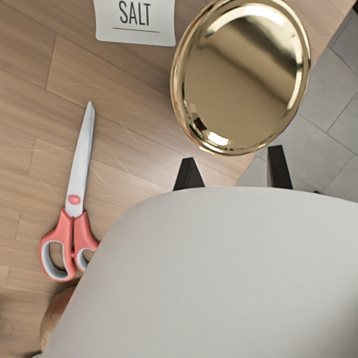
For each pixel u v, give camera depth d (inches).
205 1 5.07
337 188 47.29
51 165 6.34
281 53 3.55
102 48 5.18
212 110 3.82
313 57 6.09
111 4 4.72
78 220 6.93
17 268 7.98
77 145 5.91
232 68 3.53
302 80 3.85
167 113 6.17
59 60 5.15
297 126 38.29
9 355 10.49
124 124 6.12
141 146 6.51
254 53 3.48
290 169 42.63
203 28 3.22
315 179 44.98
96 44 5.12
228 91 3.70
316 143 40.70
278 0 3.19
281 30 3.39
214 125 3.96
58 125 5.84
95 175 6.72
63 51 5.08
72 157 6.33
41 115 5.66
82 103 5.68
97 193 7.03
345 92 36.70
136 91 5.76
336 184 46.66
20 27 4.75
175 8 5.04
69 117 5.79
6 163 6.10
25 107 5.51
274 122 4.13
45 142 6.00
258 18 3.26
